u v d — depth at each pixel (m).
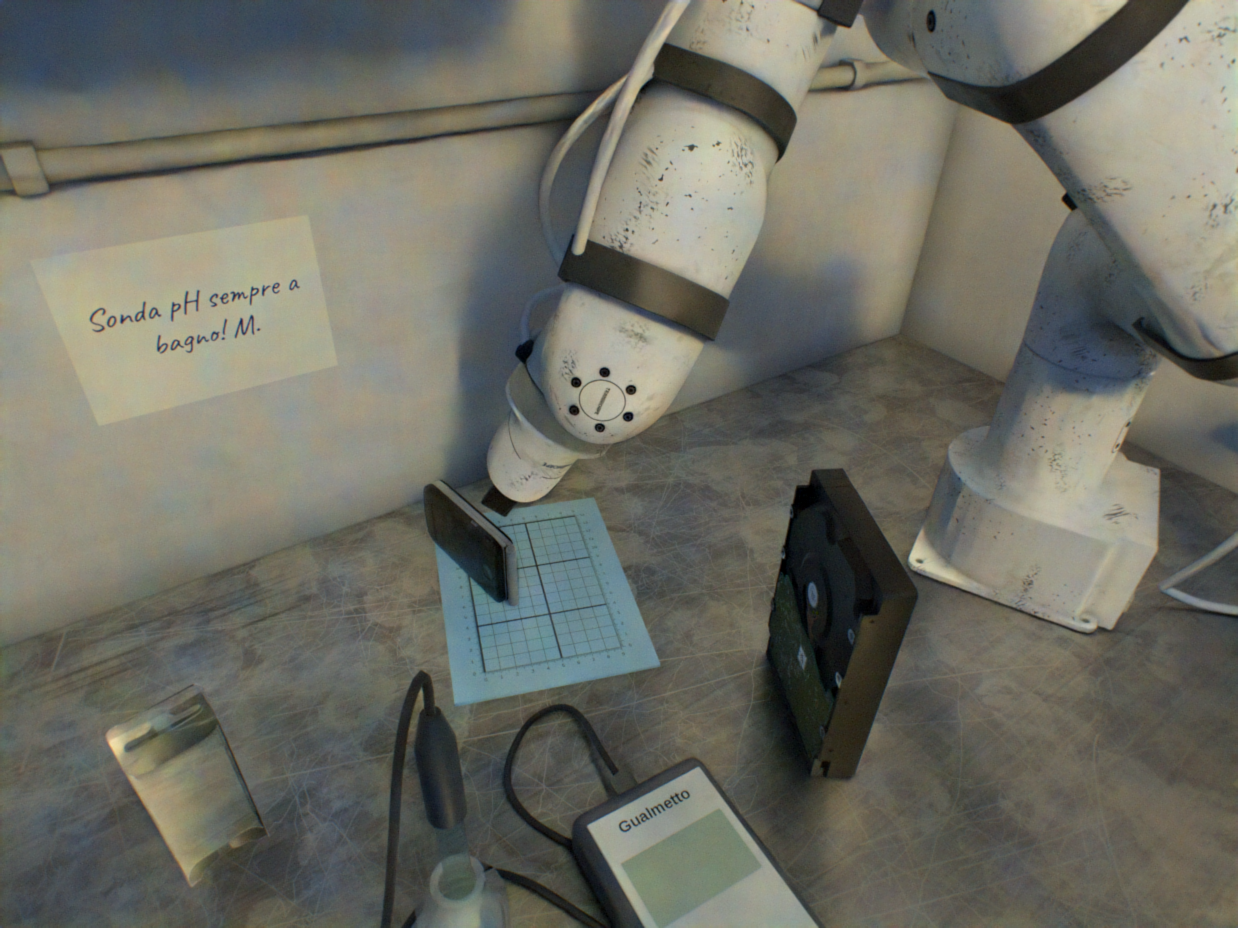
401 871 0.398
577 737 0.464
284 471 0.563
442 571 0.572
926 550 0.599
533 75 0.520
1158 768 0.455
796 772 0.449
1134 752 0.464
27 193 0.388
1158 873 0.405
